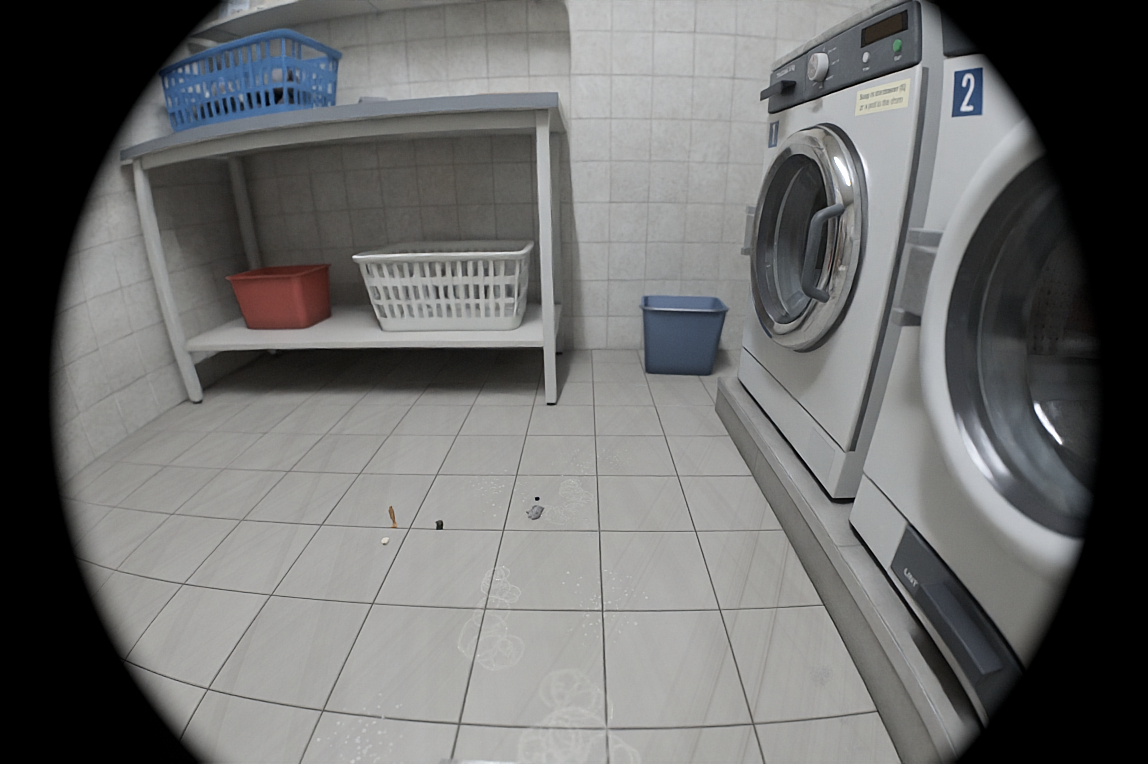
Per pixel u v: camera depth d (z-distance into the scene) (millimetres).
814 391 895
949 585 512
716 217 1804
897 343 700
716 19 1514
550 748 560
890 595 628
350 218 1825
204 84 1509
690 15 1512
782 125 1000
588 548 908
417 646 700
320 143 1597
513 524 975
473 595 799
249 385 1691
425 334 1503
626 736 574
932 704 468
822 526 781
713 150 1703
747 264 1877
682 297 1840
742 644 700
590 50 1570
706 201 1781
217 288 1721
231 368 1818
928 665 516
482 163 1739
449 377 1747
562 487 1095
